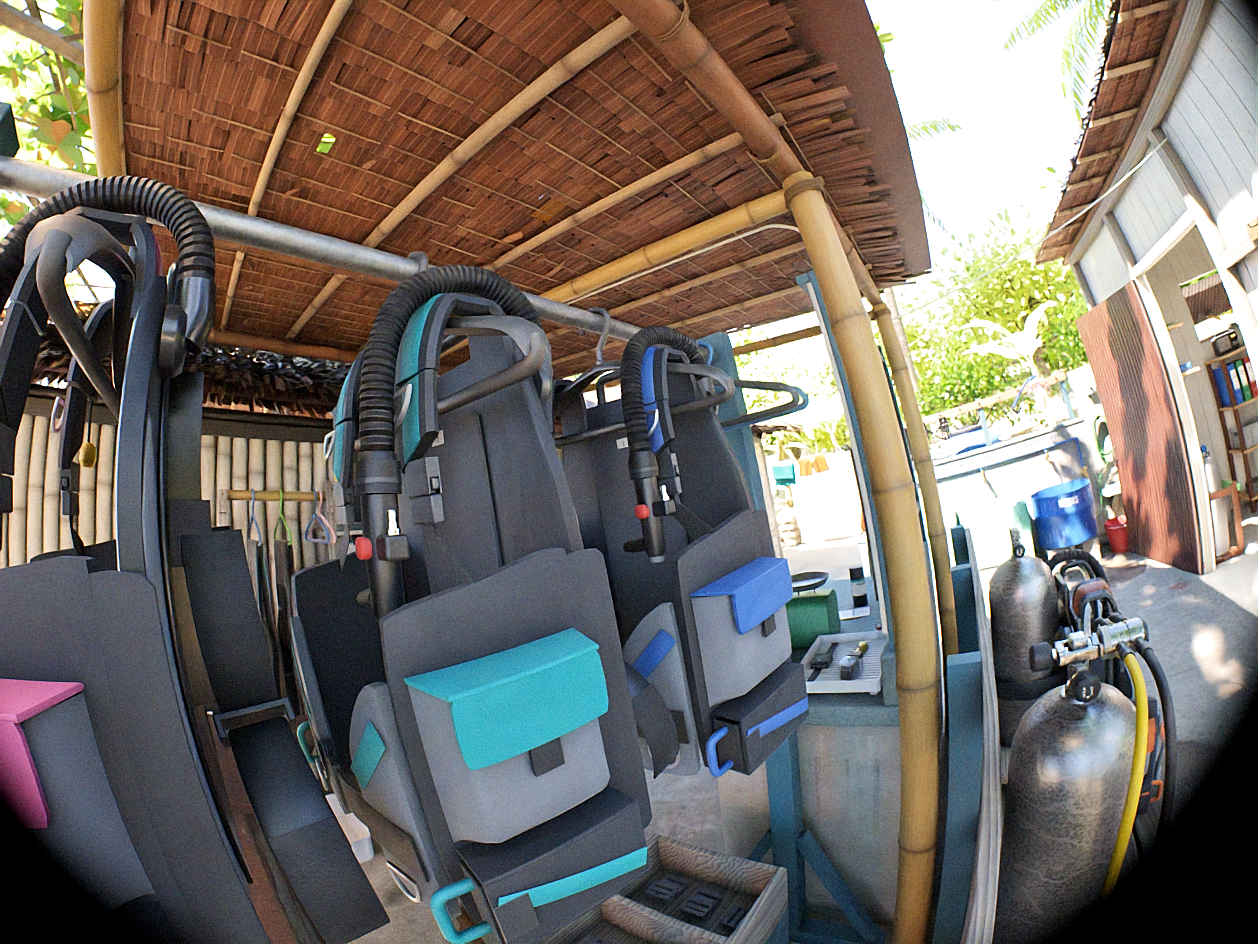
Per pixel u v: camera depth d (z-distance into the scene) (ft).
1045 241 8.738
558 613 1.096
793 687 1.565
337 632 1.553
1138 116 3.671
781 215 4.445
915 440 5.676
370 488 1.048
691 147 3.340
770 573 1.644
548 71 2.483
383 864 3.365
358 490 1.053
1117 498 7.589
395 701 0.788
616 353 9.490
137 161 2.358
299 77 2.137
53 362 3.248
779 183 3.841
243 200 3.258
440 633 0.903
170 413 0.874
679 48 2.046
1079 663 0.923
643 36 2.299
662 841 2.422
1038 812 0.706
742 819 3.015
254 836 1.470
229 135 2.568
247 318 5.603
